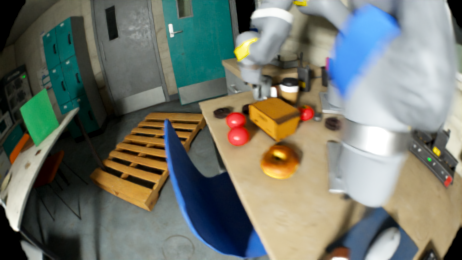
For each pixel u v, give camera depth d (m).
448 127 0.276
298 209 0.334
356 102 0.120
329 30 0.799
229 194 0.736
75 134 1.948
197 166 1.526
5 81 0.657
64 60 1.425
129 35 2.036
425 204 0.219
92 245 0.807
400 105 0.078
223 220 0.610
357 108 0.119
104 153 1.774
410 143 0.377
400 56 0.066
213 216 0.559
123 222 1.042
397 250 0.173
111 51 2.037
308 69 0.727
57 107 1.967
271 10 0.406
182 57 2.216
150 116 2.155
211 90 2.581
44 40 1.089
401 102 0.075
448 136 0.229
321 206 0.328
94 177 1.290
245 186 0.404
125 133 2.100
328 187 0.365
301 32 1.033
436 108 0.050
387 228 0.228
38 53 1.334
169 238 0.967
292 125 0.506
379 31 0.082
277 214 0.333
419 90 0.058
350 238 0.245
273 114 0.502
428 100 0.054
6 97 0.746
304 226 0.298
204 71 2.412
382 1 0.084
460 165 0.201
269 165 0.413
